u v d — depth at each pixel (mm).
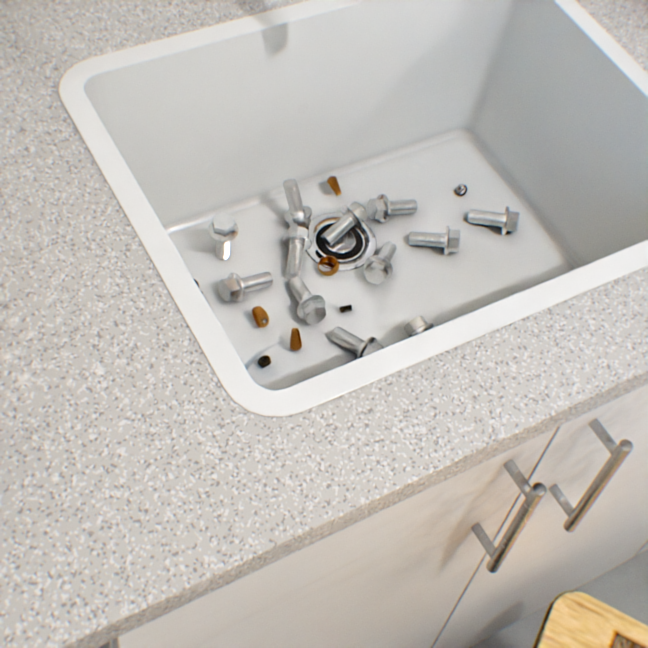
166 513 709
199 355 785
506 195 1235
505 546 943
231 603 814
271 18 1016
